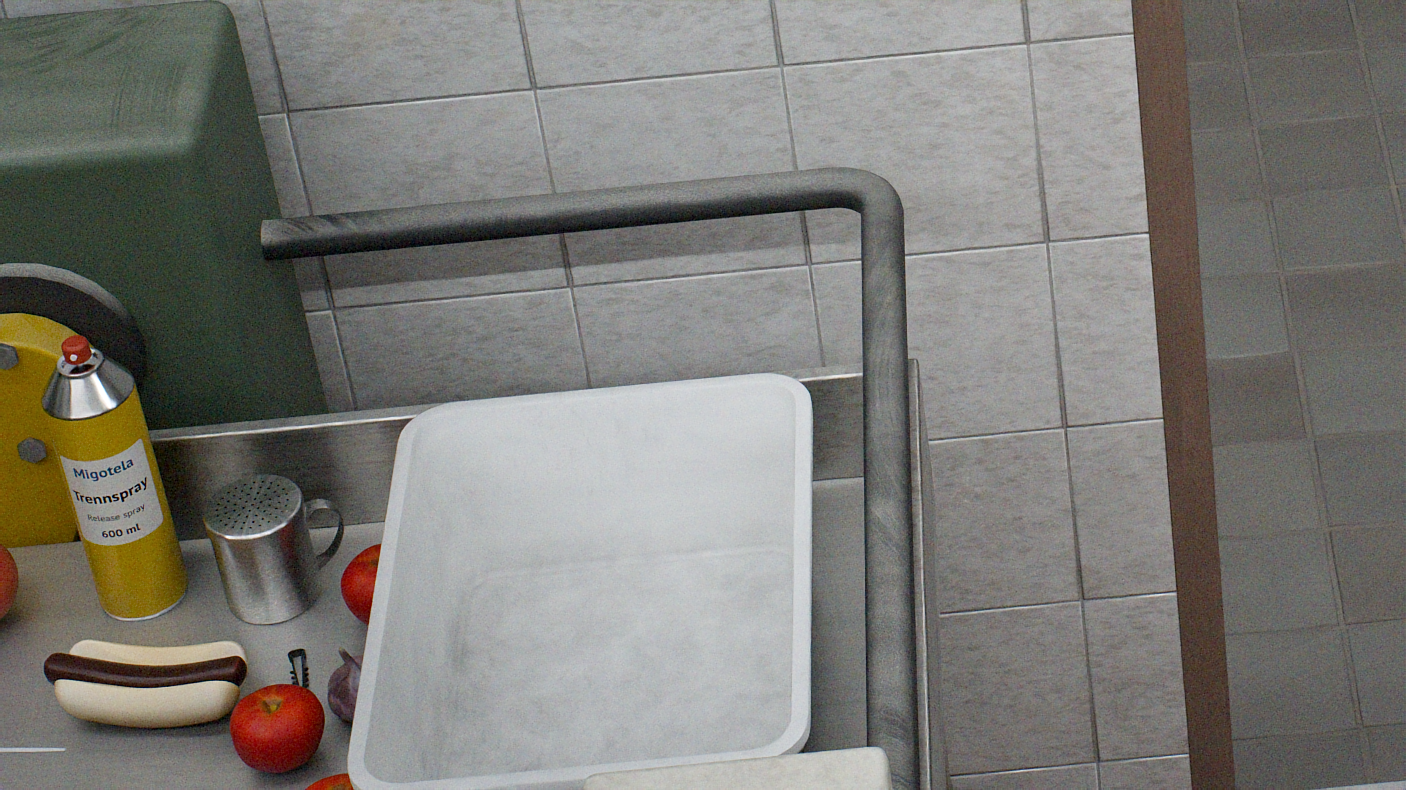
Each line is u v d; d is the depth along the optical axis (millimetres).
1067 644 3305
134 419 2602
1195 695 3346
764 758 1991
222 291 2736
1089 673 3328
